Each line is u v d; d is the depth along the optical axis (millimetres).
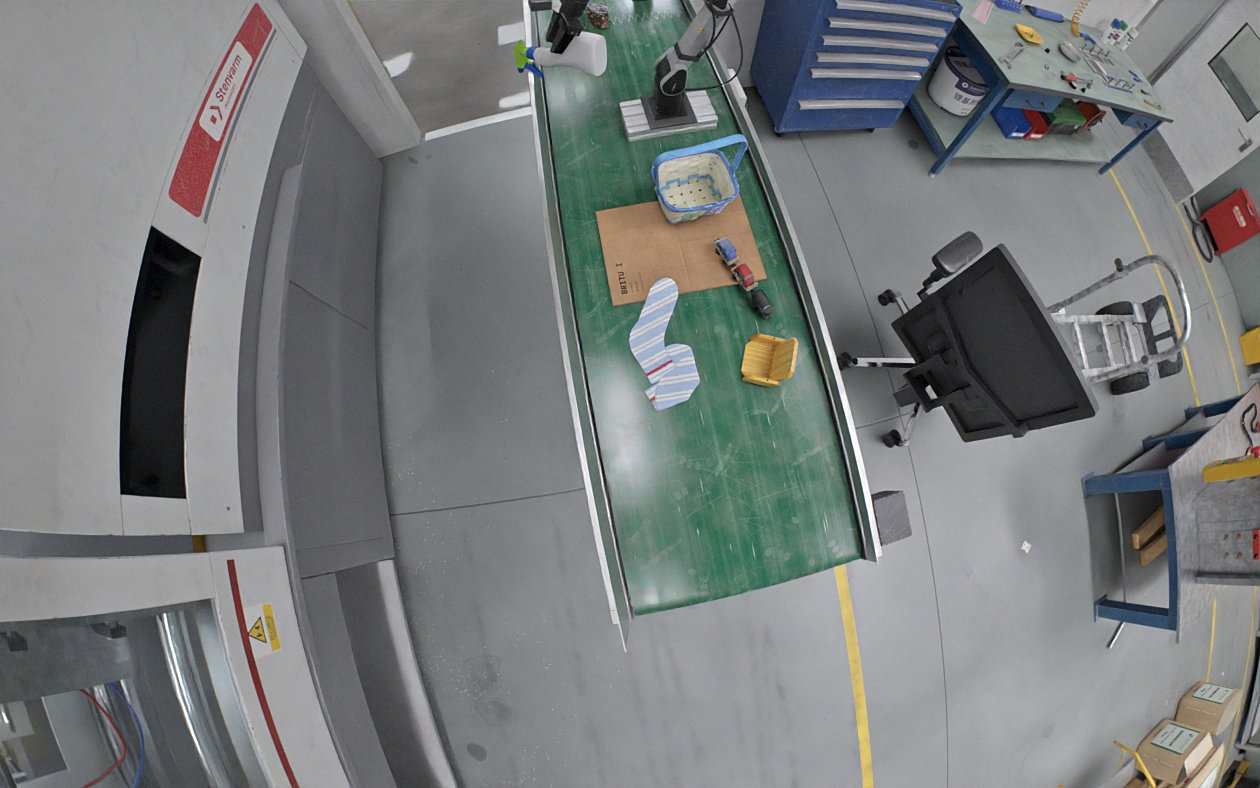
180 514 642
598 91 1239
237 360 940
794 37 1615
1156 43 1941
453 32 2515
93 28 343
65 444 383
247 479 929
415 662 1452
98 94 421
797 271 1059
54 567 276
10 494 236
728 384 1010
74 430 410
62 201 384
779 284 1072
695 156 1049
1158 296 1568
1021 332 934
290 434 1155
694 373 1006
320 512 1209
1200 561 989
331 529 1240
